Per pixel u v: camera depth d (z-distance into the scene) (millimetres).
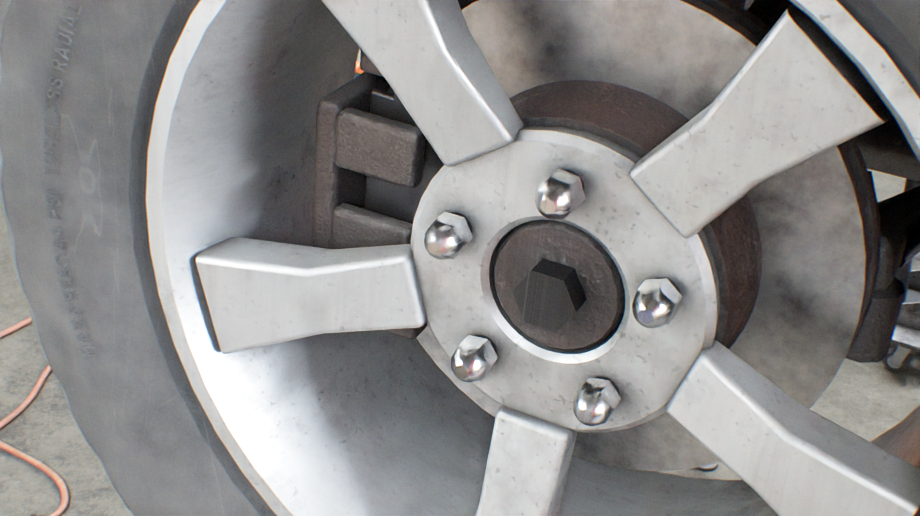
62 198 767
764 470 677
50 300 805
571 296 696
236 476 814
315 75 815
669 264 677
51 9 714
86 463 2955
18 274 817
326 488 818
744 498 853
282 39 742
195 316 786
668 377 704
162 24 699
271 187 814
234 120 755
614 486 892
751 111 602
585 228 689
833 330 721
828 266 708
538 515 754
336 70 847
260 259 765
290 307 764
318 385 841
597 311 709
